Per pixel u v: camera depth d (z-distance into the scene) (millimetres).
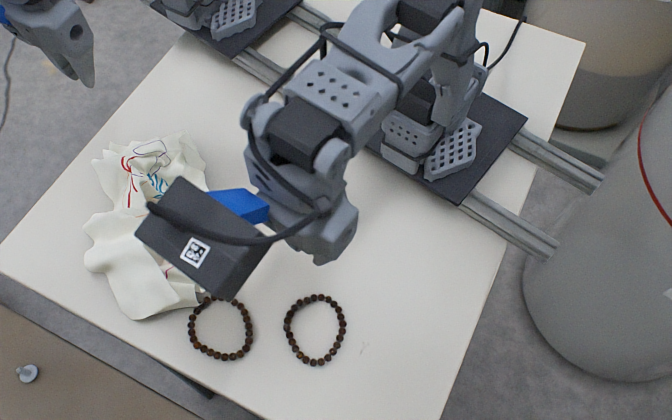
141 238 313
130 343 512
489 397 1363
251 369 499
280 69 642
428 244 558
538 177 1666
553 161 581
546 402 1357
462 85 413
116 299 519
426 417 479
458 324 518
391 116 474
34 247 557
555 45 687
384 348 508
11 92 1828
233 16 653
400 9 349
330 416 480
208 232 271
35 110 1792
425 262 548
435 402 485
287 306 527
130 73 1866
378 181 593
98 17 1993
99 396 474
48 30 437
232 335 514
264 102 308
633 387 1374
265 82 657
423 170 568
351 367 500
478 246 556
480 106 608
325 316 522
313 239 349
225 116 635
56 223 570
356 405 484
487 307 1473
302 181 314
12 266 547
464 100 528
